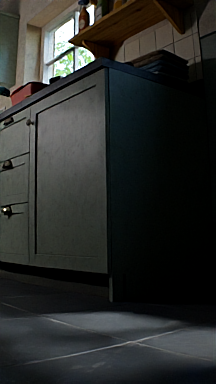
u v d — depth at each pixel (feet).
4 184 7.175
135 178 5.180
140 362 2.353
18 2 12.344
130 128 5.224
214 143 6.141
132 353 2.558
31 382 1.993
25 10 11.844
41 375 2.113
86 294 5.410
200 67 6.408
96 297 5.129
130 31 7.608
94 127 5.194
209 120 6.242
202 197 5.987
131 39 7.837
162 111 5.646
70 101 5.681
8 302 4.656
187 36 6.661
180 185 5.703
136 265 5.032
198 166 6.007
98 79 5.159
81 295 5.317
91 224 5.099
